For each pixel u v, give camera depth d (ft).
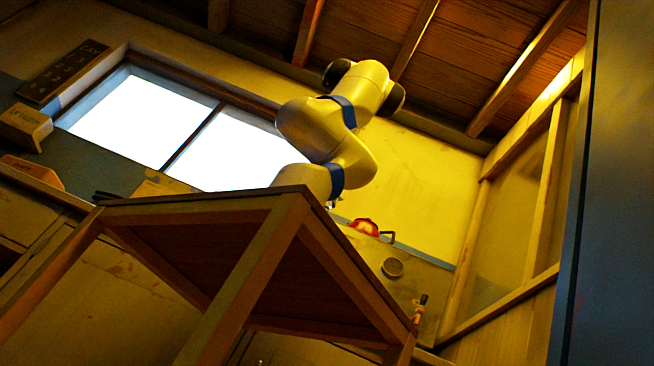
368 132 7.756
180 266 3.076
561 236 4.588
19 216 3.912
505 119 7.689
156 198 2.529
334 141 3.233
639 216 0.560
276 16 7.780
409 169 7.453
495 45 6.805
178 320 3.667
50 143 6.440
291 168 3.028
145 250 2.955
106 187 6.217
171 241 2.822
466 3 6.497
